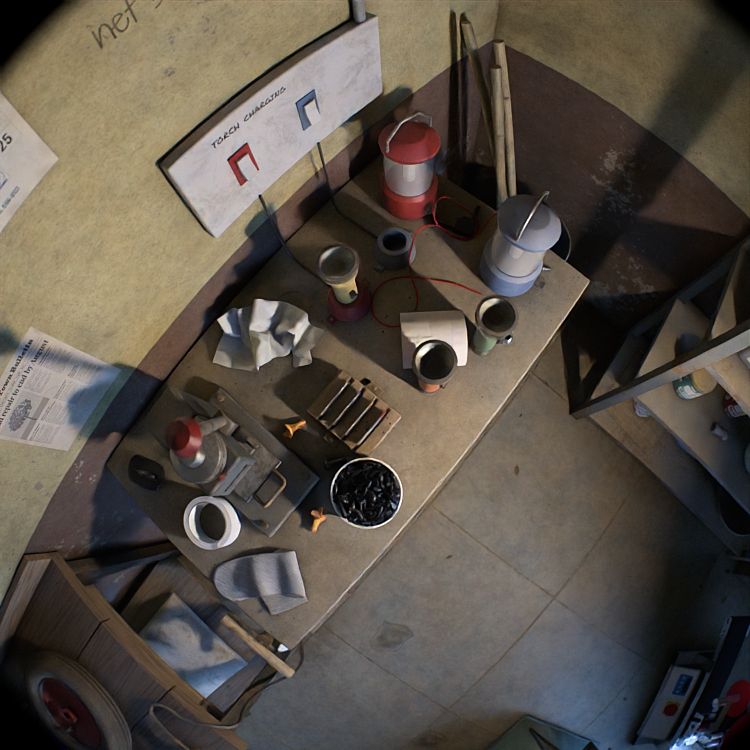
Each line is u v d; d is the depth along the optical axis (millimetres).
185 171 523
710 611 1449
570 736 1342
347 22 560
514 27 857
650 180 1001
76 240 462
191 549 794
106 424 769
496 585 1541
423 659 1483
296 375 864
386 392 853
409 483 816
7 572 643
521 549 1568
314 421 844
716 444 1136
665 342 1209
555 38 811
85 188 422
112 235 517
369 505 756
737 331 678
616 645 1454
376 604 1538
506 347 865
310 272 900
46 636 716
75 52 269
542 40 843
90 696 621
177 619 1272
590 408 1482
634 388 1147
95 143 388
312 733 1406
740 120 620
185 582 1373
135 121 417
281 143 647
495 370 856
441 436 833
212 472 600
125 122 405
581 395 1685
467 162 1488
